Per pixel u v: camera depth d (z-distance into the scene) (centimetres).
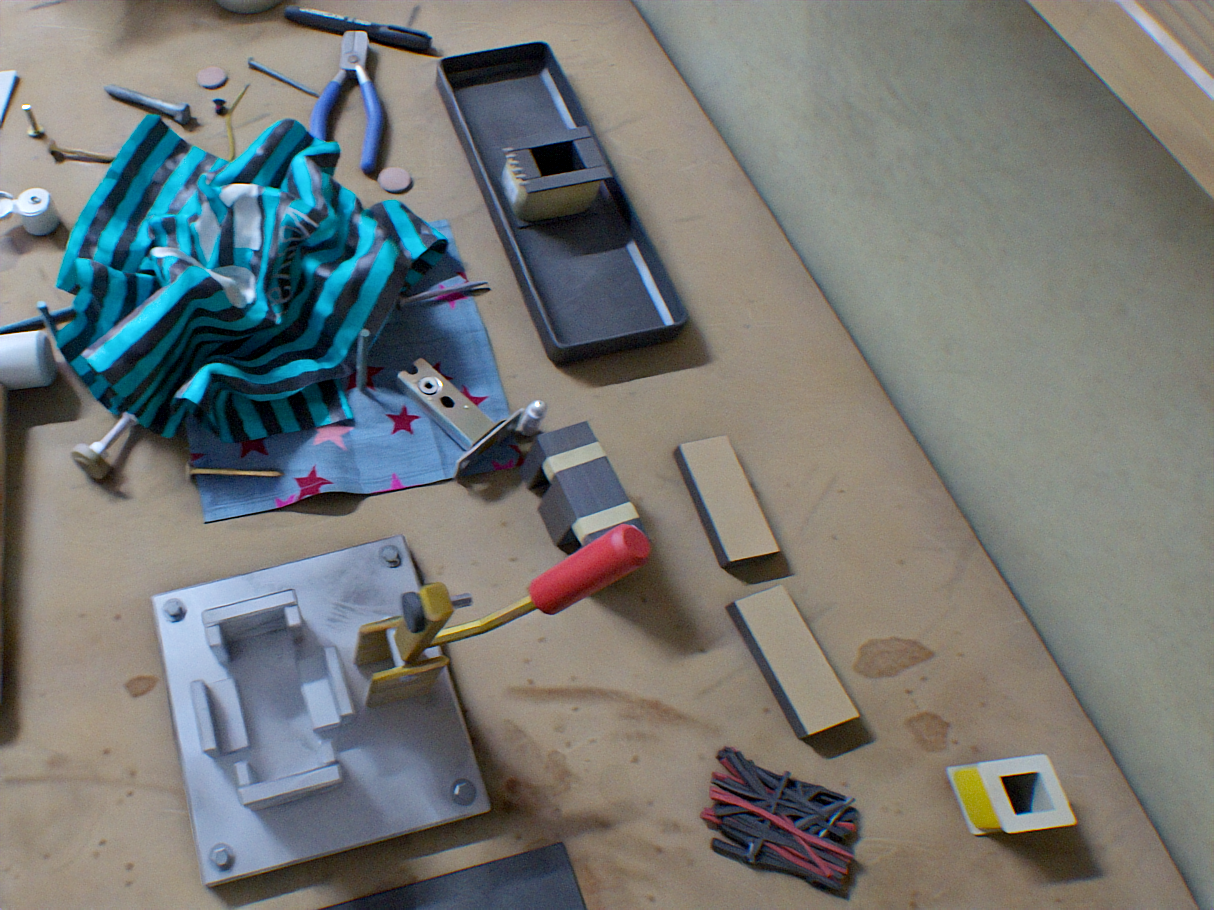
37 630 54.4
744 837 46.7
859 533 54.7
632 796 48.5
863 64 54.8
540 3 78.4
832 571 53.7
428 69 75.2
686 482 56.5
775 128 64.3
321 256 58.9
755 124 66.4
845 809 46.8
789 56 61.1
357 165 70.5
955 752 48.6
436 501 57.1
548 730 50.3
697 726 50.0
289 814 47.6
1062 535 48.7
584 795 48.6
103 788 50.0
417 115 72.7
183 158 70.2
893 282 56.7
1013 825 44.3
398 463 58.3
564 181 63.0
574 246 65.4
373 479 57.8
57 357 63.5
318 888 47.1
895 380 58.5
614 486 51.0
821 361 60.4
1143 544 44.1
